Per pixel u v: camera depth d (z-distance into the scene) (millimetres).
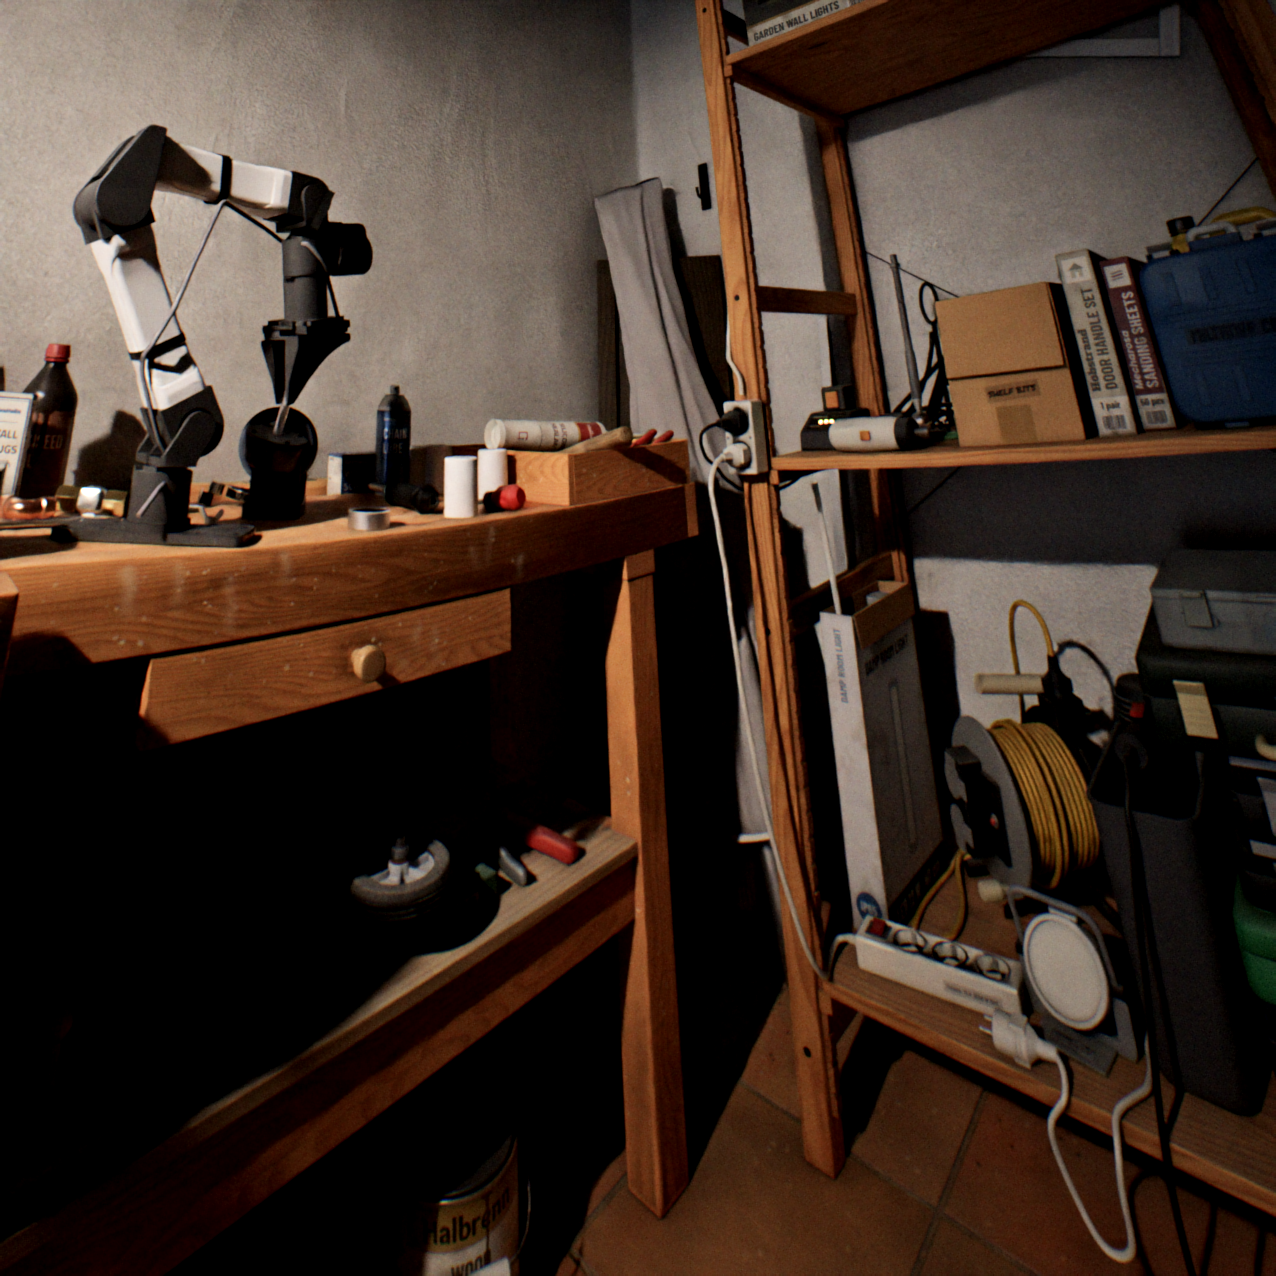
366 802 879
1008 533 1167
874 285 1529
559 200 1852
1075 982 617
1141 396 813
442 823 770
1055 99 1383
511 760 1016
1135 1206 564
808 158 1759
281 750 931
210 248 1190
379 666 651
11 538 593
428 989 569
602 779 1189
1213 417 722
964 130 1503
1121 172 1249
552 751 1225
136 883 745
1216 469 991
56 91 1092
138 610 554
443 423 1375
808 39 1308
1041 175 1356
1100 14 1265
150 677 539
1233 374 723
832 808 1168
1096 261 929
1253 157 1100
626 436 1022
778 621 946
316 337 857
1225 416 715
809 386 1548
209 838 728
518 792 865
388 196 1501
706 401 1495
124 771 793
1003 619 1117
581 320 1750
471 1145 573
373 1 1659
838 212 1597
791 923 770
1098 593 1038
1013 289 940
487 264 1615
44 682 779
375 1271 550
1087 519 1090
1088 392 889
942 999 673
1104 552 1054
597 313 1795
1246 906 576
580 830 818
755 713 1053
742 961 962
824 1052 691
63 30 1131
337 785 849
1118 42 1312
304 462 851
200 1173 413
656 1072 670
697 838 1118
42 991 445
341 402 1246
